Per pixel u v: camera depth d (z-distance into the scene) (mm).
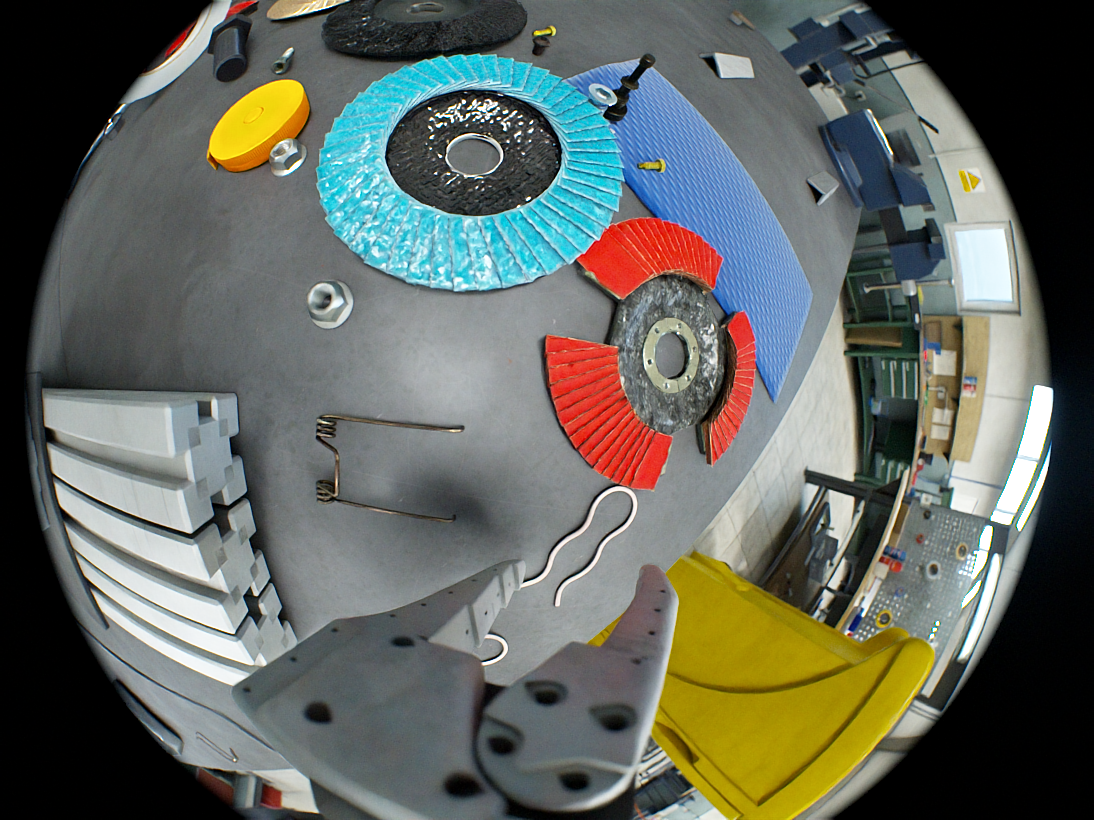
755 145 159
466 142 97
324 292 84
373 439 99
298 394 88
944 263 807
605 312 123
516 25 83
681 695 594
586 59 108
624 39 114
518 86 85
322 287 80
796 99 213
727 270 143
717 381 139
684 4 133
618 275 113
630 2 111
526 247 99
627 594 143
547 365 110
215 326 73
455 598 72
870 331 1824
